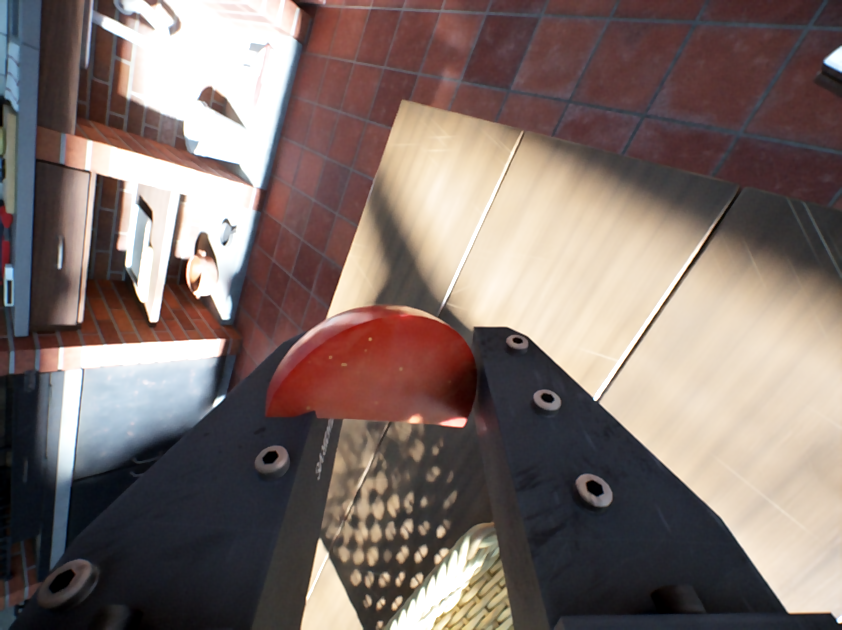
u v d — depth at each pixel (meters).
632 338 0.223
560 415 0.078
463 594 0.297
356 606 0.389
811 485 0.176
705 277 0.200
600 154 0.233
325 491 0.087
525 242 0.265
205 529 0.059
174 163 1.613
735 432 0.193
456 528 0.306
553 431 0.074
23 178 1.257
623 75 0.875
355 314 0.080
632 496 0.063
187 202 2.182
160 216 1.726
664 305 0.213
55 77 1.219
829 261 0.171
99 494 1.982
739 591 0.051
